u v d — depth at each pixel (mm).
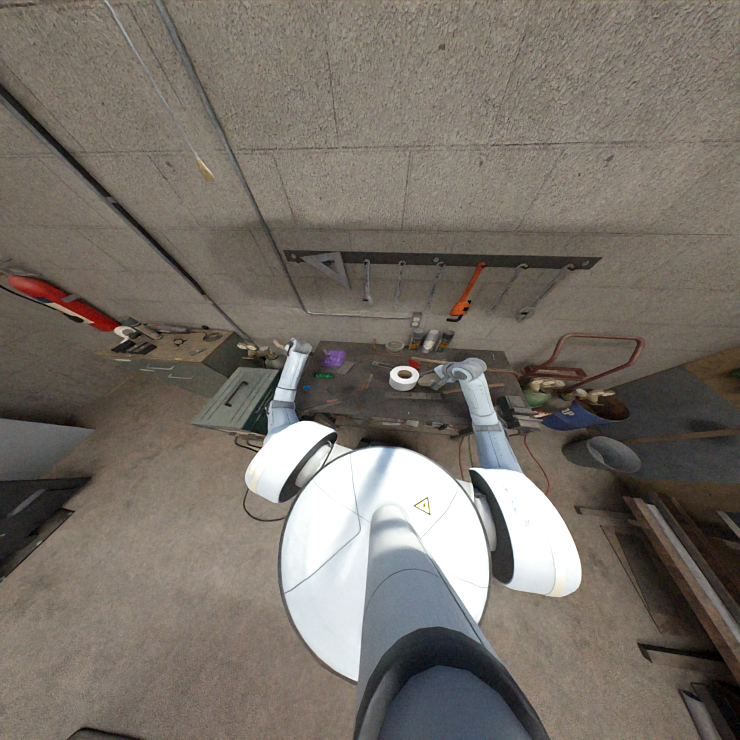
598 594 1034
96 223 737
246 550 1163
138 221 716
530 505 283
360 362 1142
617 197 534
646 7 321
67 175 608
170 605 1020
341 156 513
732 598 830
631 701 829
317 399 965
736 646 724
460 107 426
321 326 1181
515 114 428
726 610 786
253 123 475
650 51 353
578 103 408
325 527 238
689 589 827
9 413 1491
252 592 1049
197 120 480
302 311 1075
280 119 466
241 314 1150
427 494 263
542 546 248
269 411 689
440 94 414
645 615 985
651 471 1247
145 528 1238
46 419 1659
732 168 468
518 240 653
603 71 374
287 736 784
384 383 1031
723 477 987
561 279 763
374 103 432
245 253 791
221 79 423
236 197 618
